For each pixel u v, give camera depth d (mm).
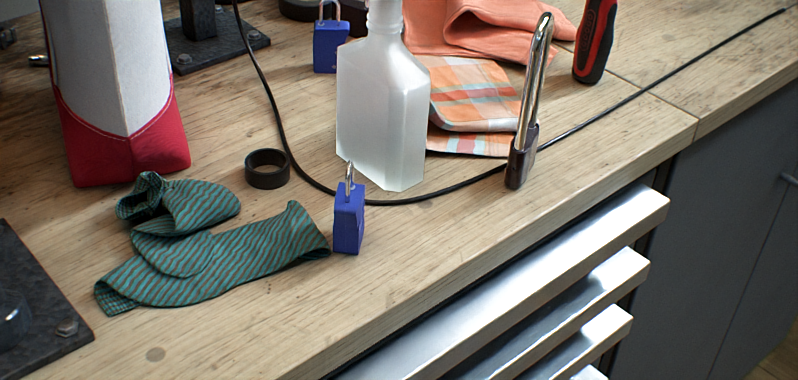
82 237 612
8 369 509
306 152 704
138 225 607
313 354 540
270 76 793
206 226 619
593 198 703
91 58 577
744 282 1216
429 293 599
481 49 831
